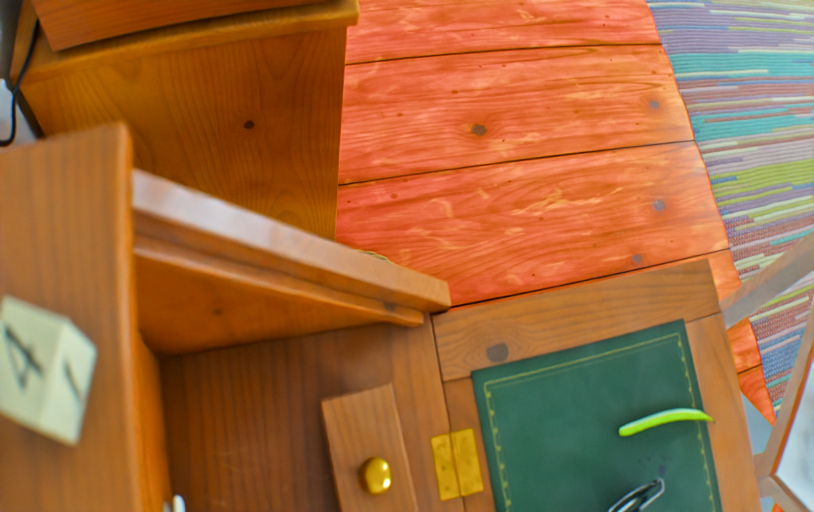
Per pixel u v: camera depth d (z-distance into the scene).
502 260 1.442
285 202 1.000
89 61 0.602
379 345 0.562
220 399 0.527
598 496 0.540
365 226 1.424
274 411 0.530
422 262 1.415
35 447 0.237
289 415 0.531
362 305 0.492
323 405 0.507
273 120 0.801
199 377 0.530
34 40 0.589
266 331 0.525
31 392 0.210
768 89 1.757
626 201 1.539
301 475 0.516
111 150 0.287
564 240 1.479
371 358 0.557
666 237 1.523
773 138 1.692
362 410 0.510
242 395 0.531
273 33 0.649
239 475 0.508
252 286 0.402
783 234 1.581
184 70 0.674
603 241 1.493
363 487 0.469
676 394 0.582
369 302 0.502
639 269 1.483
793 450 0.579
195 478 0.502
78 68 0.605
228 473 0.508
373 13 1.623
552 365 0.576
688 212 1.558
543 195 1.511
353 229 1.418
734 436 0.575
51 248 0.267
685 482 0.553
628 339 0.594
